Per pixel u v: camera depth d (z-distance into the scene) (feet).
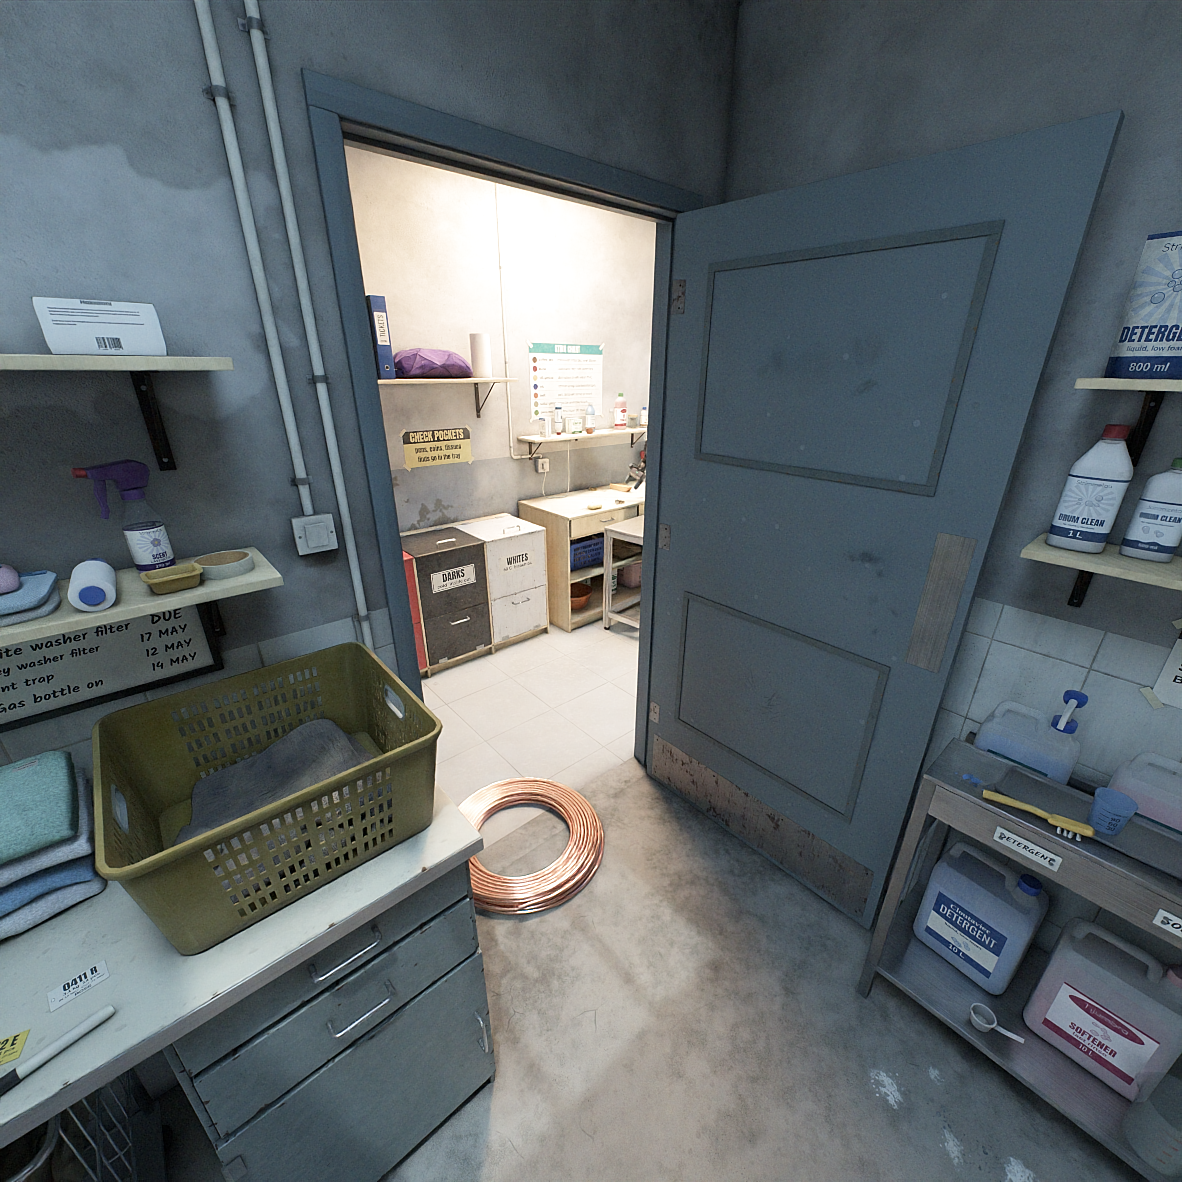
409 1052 3.526
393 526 4.133
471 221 9.541
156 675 3.419
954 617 4.217
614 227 11.514
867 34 4.209
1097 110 3.430
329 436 3.628
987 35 3.714
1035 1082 4.036
